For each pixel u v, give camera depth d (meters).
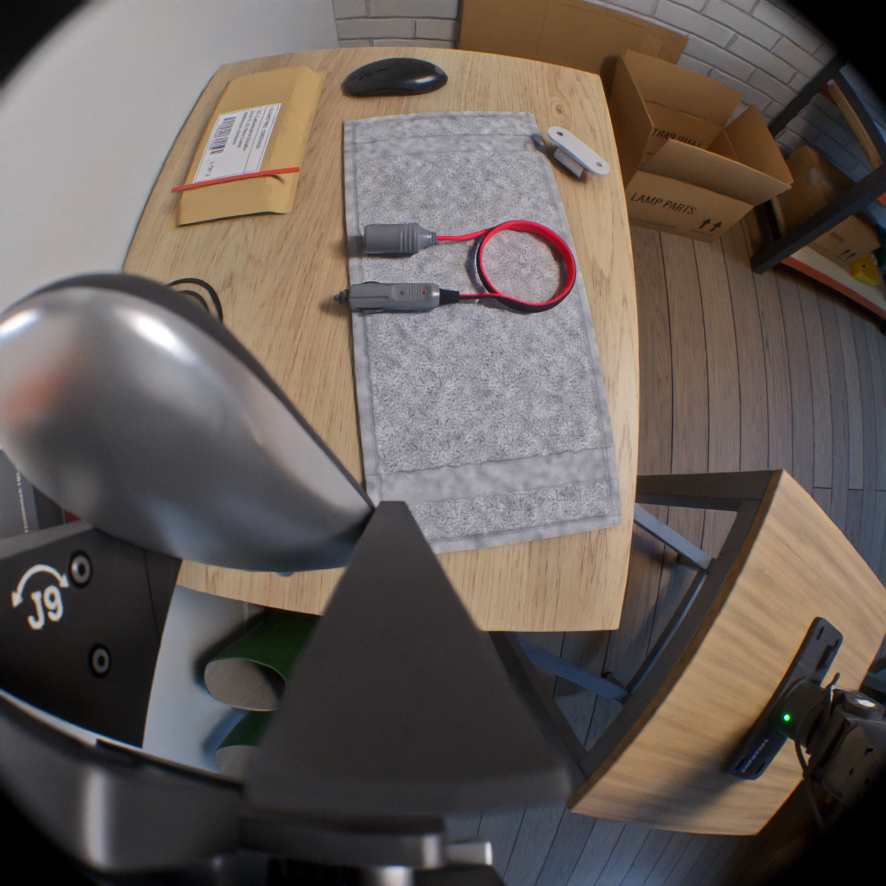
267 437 0.053
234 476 0.051
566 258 0.318
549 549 0.306
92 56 0.168
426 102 0.343
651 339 0.931
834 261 0.836
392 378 0.311
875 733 0.123
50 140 0.178
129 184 0.307
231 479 0.051
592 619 0.302
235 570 0.298
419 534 0.077
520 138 0.336
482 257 0.322
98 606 0.067
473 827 0.800
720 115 0.725
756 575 0.287
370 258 0.319
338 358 0.315
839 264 0.836
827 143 0.666
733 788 0.264
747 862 0.757
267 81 0.317
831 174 0.658
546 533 0.303
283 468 0.058
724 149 0.790
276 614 0.728
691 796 0.264
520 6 0.605
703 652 0.280
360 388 0.309
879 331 0.985
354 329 0.313
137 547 0.085
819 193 0.665
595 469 0.309
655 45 0.623
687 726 0.273
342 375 0.314
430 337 0.314
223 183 0.303
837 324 0.971
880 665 0.857
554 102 0.349
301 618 0.713
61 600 0.055
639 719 0.286
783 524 0.292
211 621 0.610
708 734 0.272
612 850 0.789
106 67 0.194
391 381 0.310
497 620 0.300
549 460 0.308
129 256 0.320
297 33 0.539
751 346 0.943
